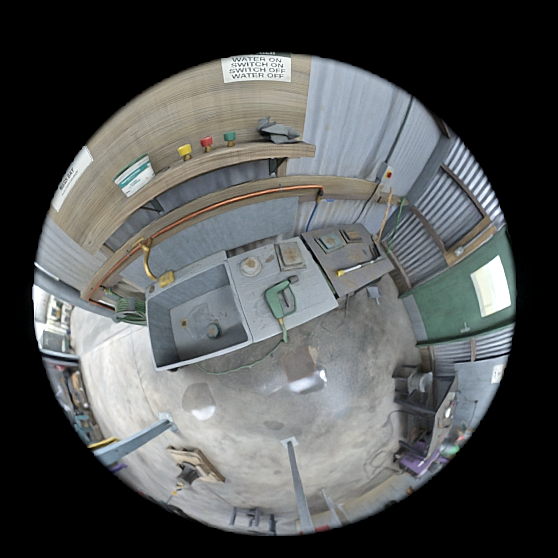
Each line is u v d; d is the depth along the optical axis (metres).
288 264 0.732
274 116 0.180
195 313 0.917
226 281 0.950
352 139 0.344
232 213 0.579
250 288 0.715
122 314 0.583
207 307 0.935
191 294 0.890
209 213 0.510
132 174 0.114
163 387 1.143
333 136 0.341
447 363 0.692
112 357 1.124
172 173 0.179
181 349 0.820
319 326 1.496
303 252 0.799
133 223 0.383
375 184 0.582
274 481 0.646
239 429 1.047
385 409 1.055
